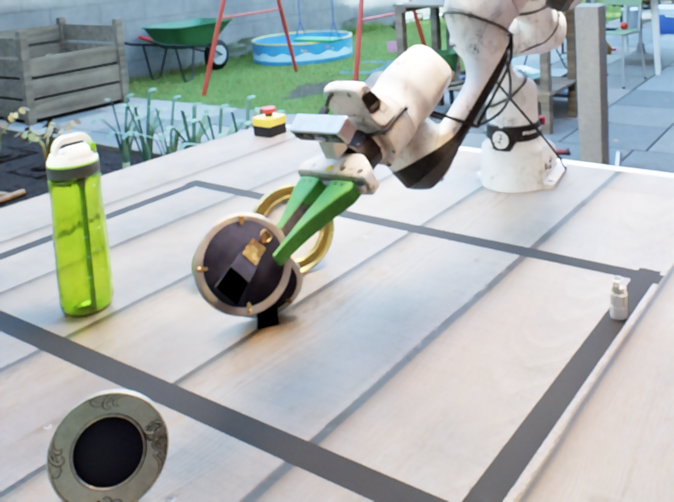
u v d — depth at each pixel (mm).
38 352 992
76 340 1019
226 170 1778
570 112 5159
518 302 1065
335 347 969
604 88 3577
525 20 1425
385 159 961
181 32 7263
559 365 903
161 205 1552
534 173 1530
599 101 3532
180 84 7229
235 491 719
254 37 9040
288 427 811
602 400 832
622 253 1210
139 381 913
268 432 804
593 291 1086
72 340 1019
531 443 766
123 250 1324
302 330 1016
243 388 888
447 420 810
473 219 1389
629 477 712
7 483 745
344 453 765
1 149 4192
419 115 984
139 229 1422
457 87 5047
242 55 8827
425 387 872
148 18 7717
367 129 932
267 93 6498
